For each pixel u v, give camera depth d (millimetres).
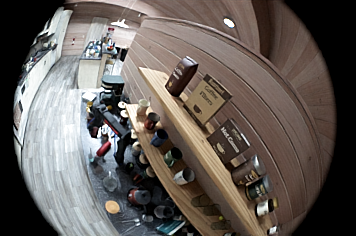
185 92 622
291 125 241
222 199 494
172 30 620
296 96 204
